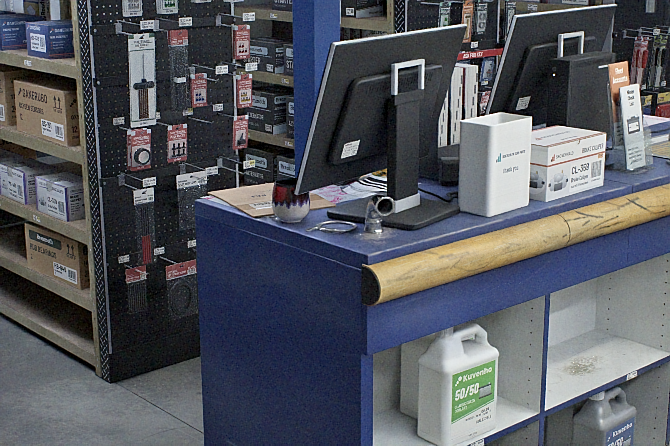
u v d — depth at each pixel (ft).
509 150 8.399
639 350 10.561
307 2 9.427
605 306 10.967
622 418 10.216
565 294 10.673
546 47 9.859
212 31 13.656
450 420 8.578
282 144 18.375
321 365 8.056
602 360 10.329
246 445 9.000
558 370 10.108
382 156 8.603
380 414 9.235
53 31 13.461
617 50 19.193
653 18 19.707
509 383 9.447
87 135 12.991
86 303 13.804
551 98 9.842
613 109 9.759
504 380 9.485
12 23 14.449
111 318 13.513
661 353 10.486
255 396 8.774
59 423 12.628
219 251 8.792
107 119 12.922
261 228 8.314
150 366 14.026
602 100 10.172
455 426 8.626
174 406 13.051
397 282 7.499
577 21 10.166
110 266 13.340
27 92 14.158
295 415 8.411
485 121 8.617
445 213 8.297
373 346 7.670
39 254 14.679
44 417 12.782
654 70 19.359
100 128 12.885
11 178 14.993
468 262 7.941
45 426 12.555
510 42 9.508
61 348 14.827
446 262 7.804
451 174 9.292
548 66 10.040
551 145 8.726
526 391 9.317
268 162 18.903
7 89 14.786
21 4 25.622
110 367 13.635
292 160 18.325
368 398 7.837
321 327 7.976
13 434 12.365
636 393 10.873
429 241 7.825
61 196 13.935
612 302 10.895
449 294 8.089
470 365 8.588
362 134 8.105
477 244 8.050
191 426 12.549
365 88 7.850
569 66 9.659
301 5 9.493
